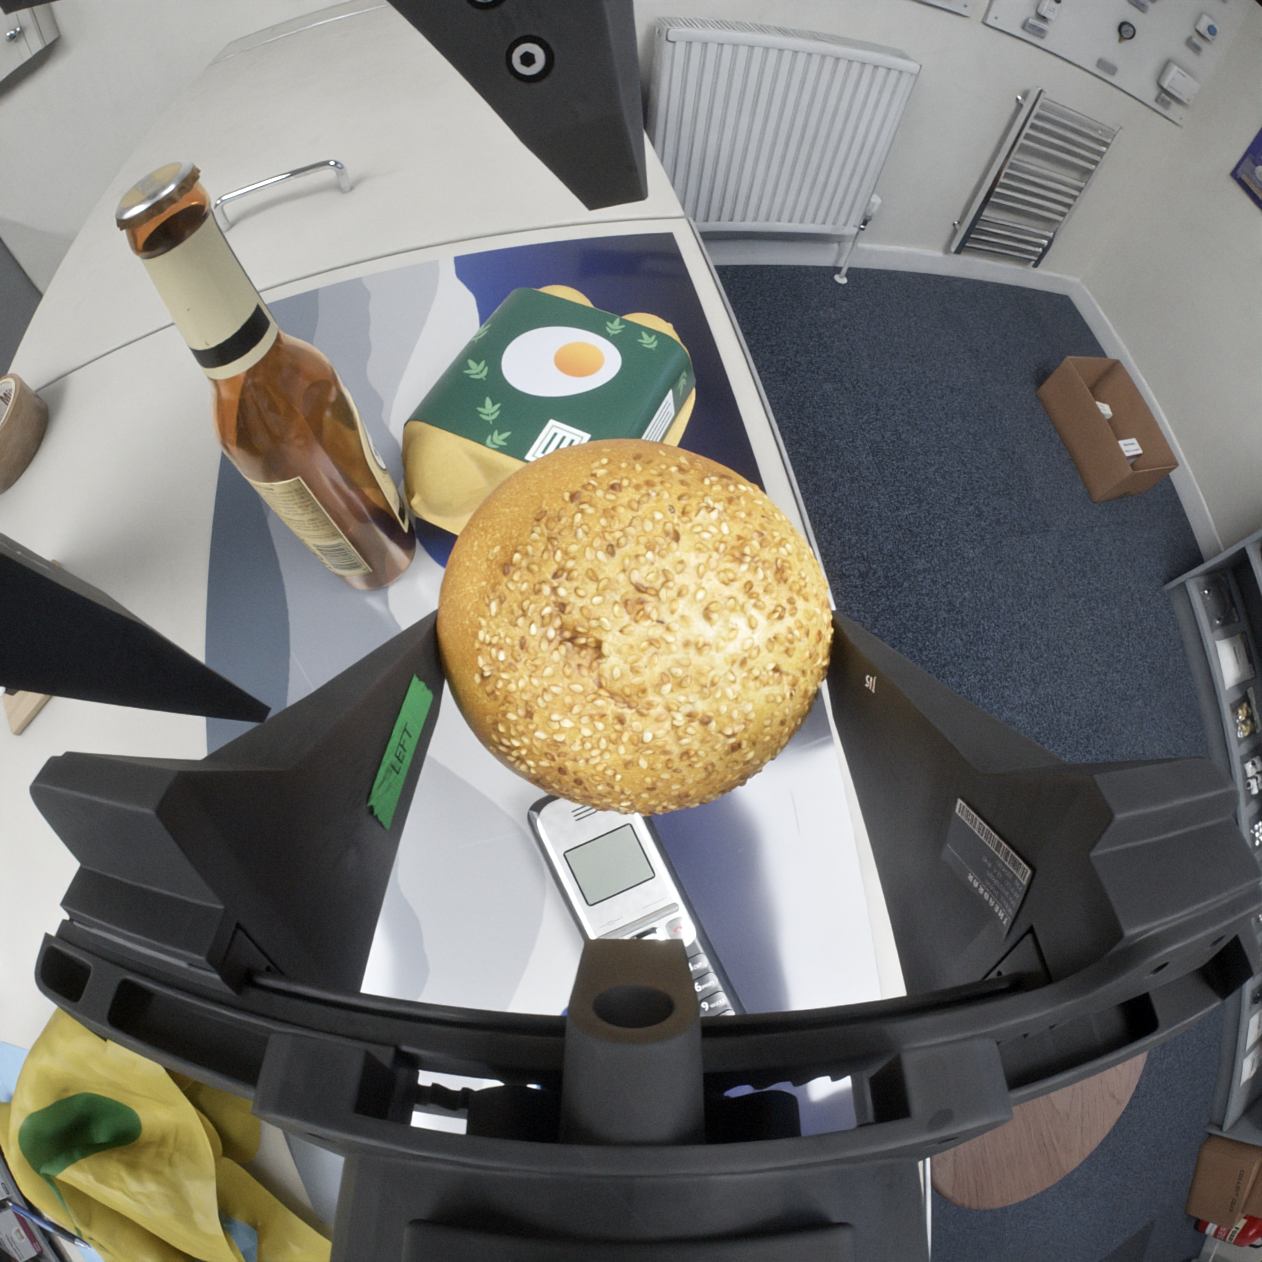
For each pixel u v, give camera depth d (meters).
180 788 0.053
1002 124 1.090
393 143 0.435
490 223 0.393
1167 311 1.340
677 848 0.276
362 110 0.463
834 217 1.364
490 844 0.272
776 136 1.104
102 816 0.050
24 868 0.242
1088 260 1.596
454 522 0.277
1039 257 1.539
